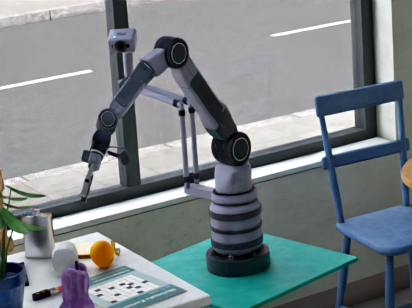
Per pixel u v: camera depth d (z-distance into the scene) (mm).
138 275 3344
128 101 3549
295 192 4939
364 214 5136
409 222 4600
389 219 4651
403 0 5076
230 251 3842
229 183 3817
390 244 4378
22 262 3503
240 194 3821
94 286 3292
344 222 4650
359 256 5156
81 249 3568
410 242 4378
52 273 3429
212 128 3771
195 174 4067
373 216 4692
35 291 3306
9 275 3173
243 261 3823
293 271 3841
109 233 4535
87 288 3097
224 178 3828
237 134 3801
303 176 4947
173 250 4686
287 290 3698
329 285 5097
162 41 3643
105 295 3222
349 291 5155
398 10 5070
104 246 3413
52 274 3421
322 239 5043
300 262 3912
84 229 4480
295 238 4972
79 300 3078
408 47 5126
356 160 4675
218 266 3848
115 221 4540
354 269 5152
